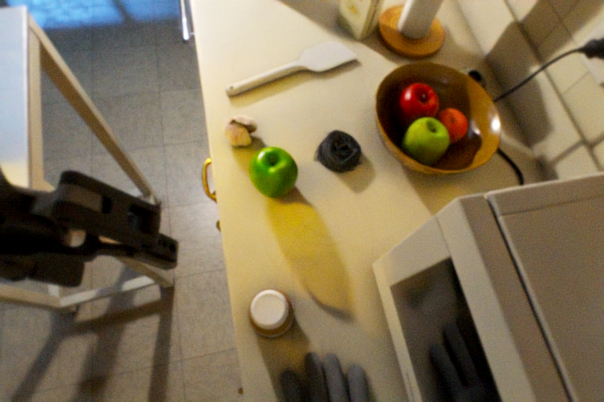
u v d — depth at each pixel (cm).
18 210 17.2
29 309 130.7
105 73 173.2
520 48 68.7
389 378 51.5
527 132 70.4
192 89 175.3
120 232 18.7
